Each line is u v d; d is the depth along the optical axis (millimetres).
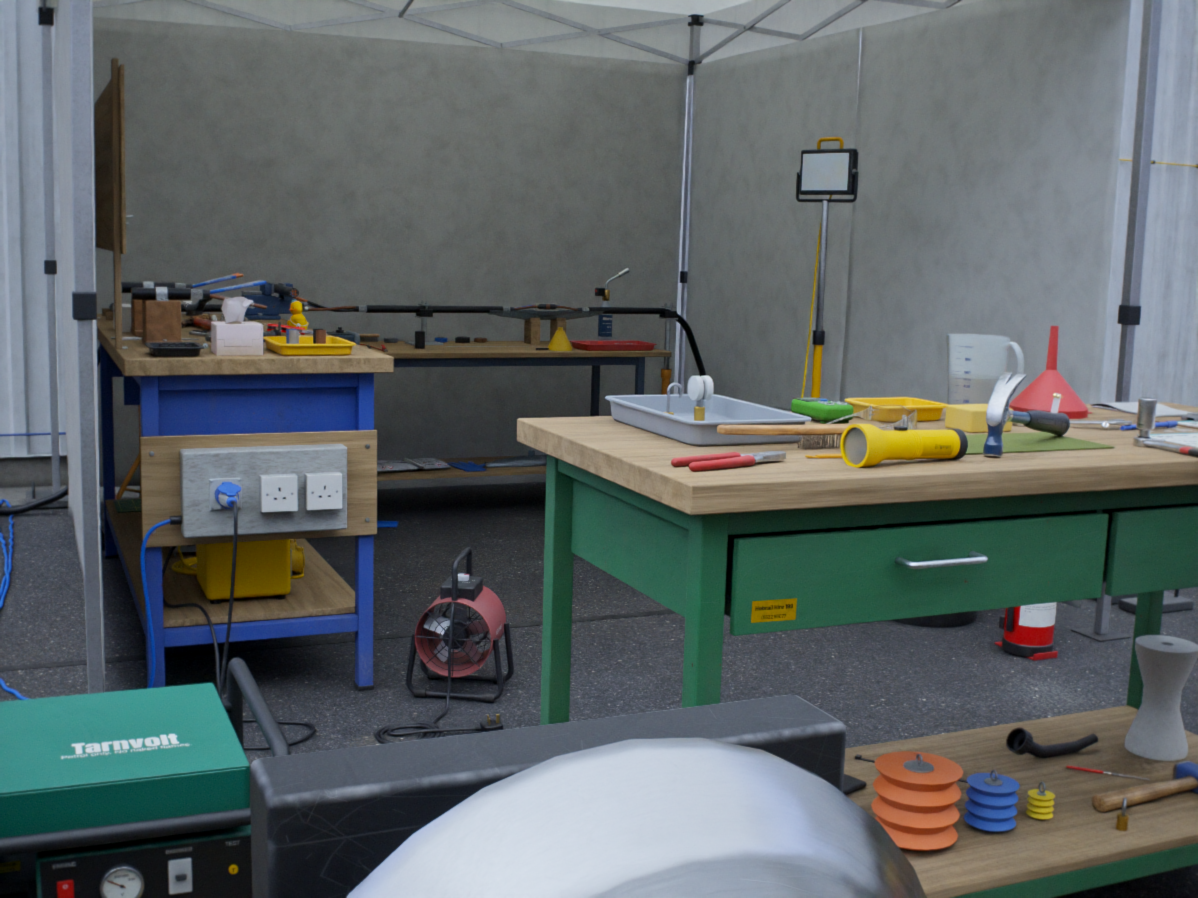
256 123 5856
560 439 2131
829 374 5597
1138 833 2273
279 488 3305
